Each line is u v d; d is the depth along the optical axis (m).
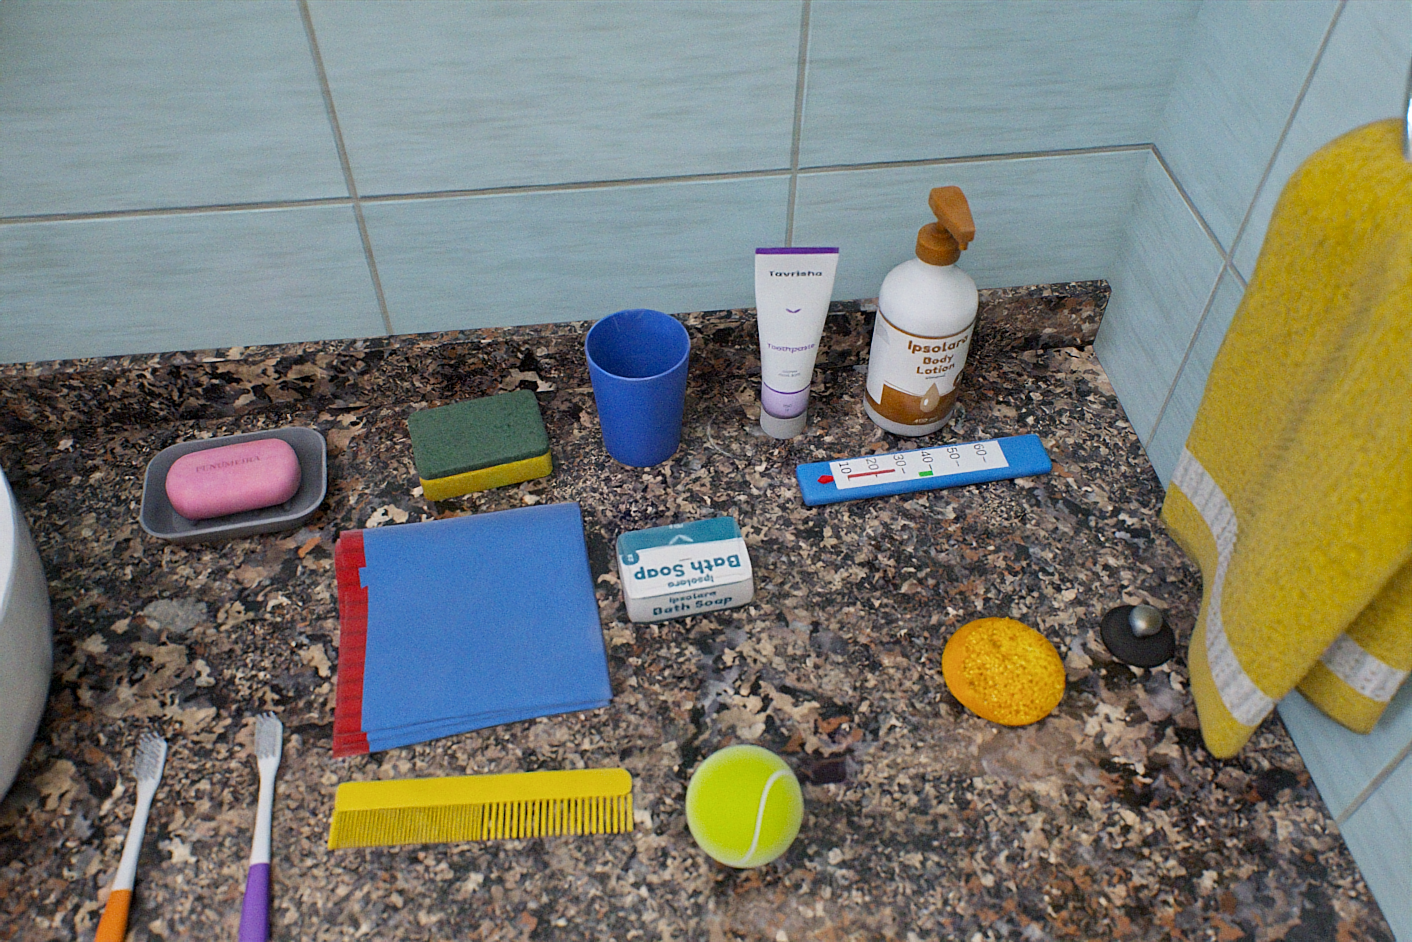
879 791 0.711
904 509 0.856
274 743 0.721
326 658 0.767
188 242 0.802
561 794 0.702
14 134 0.729
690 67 0.753
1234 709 0.638
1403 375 0.501
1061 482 0.875
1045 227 0.891
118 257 0.804
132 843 0.678
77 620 0.784
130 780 0.710
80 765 0.716
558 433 0.901
